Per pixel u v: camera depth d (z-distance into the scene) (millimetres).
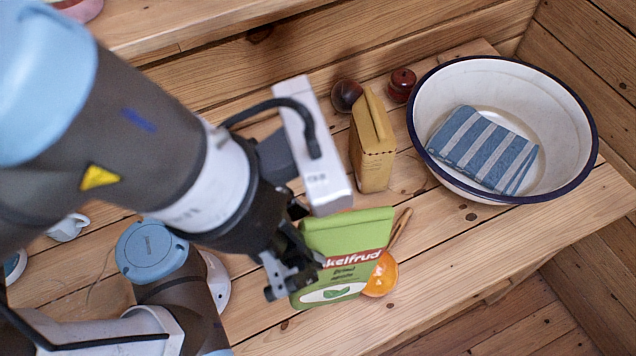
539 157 839
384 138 661
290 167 260
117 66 175
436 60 995
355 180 824
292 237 331
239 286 727
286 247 324
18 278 743
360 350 670
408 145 871
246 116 273
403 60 972
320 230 395
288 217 327
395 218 787
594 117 1011
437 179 790
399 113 915
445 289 716
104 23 468
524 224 775
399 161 851
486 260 741
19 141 149
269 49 770
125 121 174
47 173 168
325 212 253
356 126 722
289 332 686
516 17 1038
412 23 887
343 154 863
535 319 1377
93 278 740
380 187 800
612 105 955
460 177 825
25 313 385
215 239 256
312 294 468
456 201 802
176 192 213
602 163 843
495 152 830
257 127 904
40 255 764
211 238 254
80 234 784
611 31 891
